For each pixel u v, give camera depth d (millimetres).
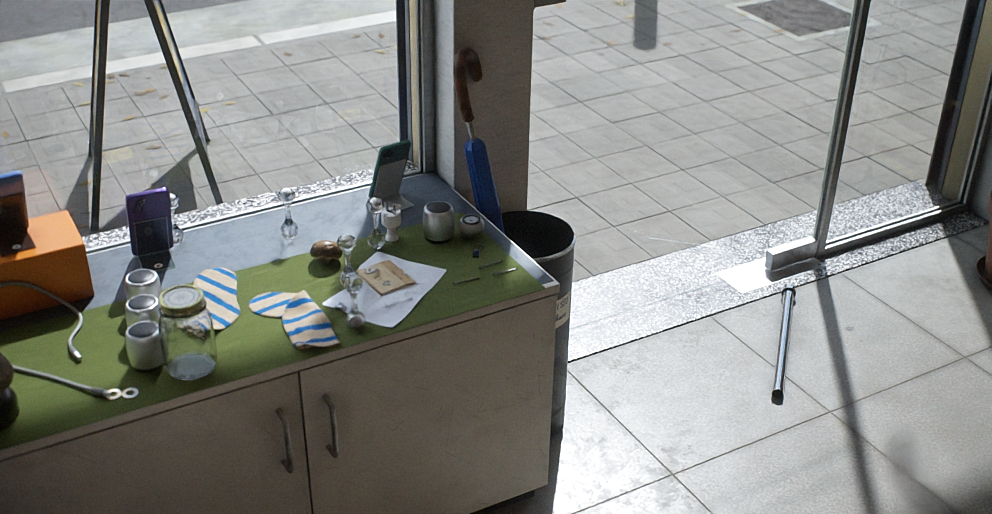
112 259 2179
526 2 2309
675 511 2437
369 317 2026
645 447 2608
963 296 3149
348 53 4550
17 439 1739
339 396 2004
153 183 3623
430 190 2424
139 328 1865
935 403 2754
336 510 2130
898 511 2444
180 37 4688
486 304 2067
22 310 2014
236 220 2308
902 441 385
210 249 2214
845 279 3213
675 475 2531
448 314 2039
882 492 2493
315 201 2378
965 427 2680
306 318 2003
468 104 2241
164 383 1862
